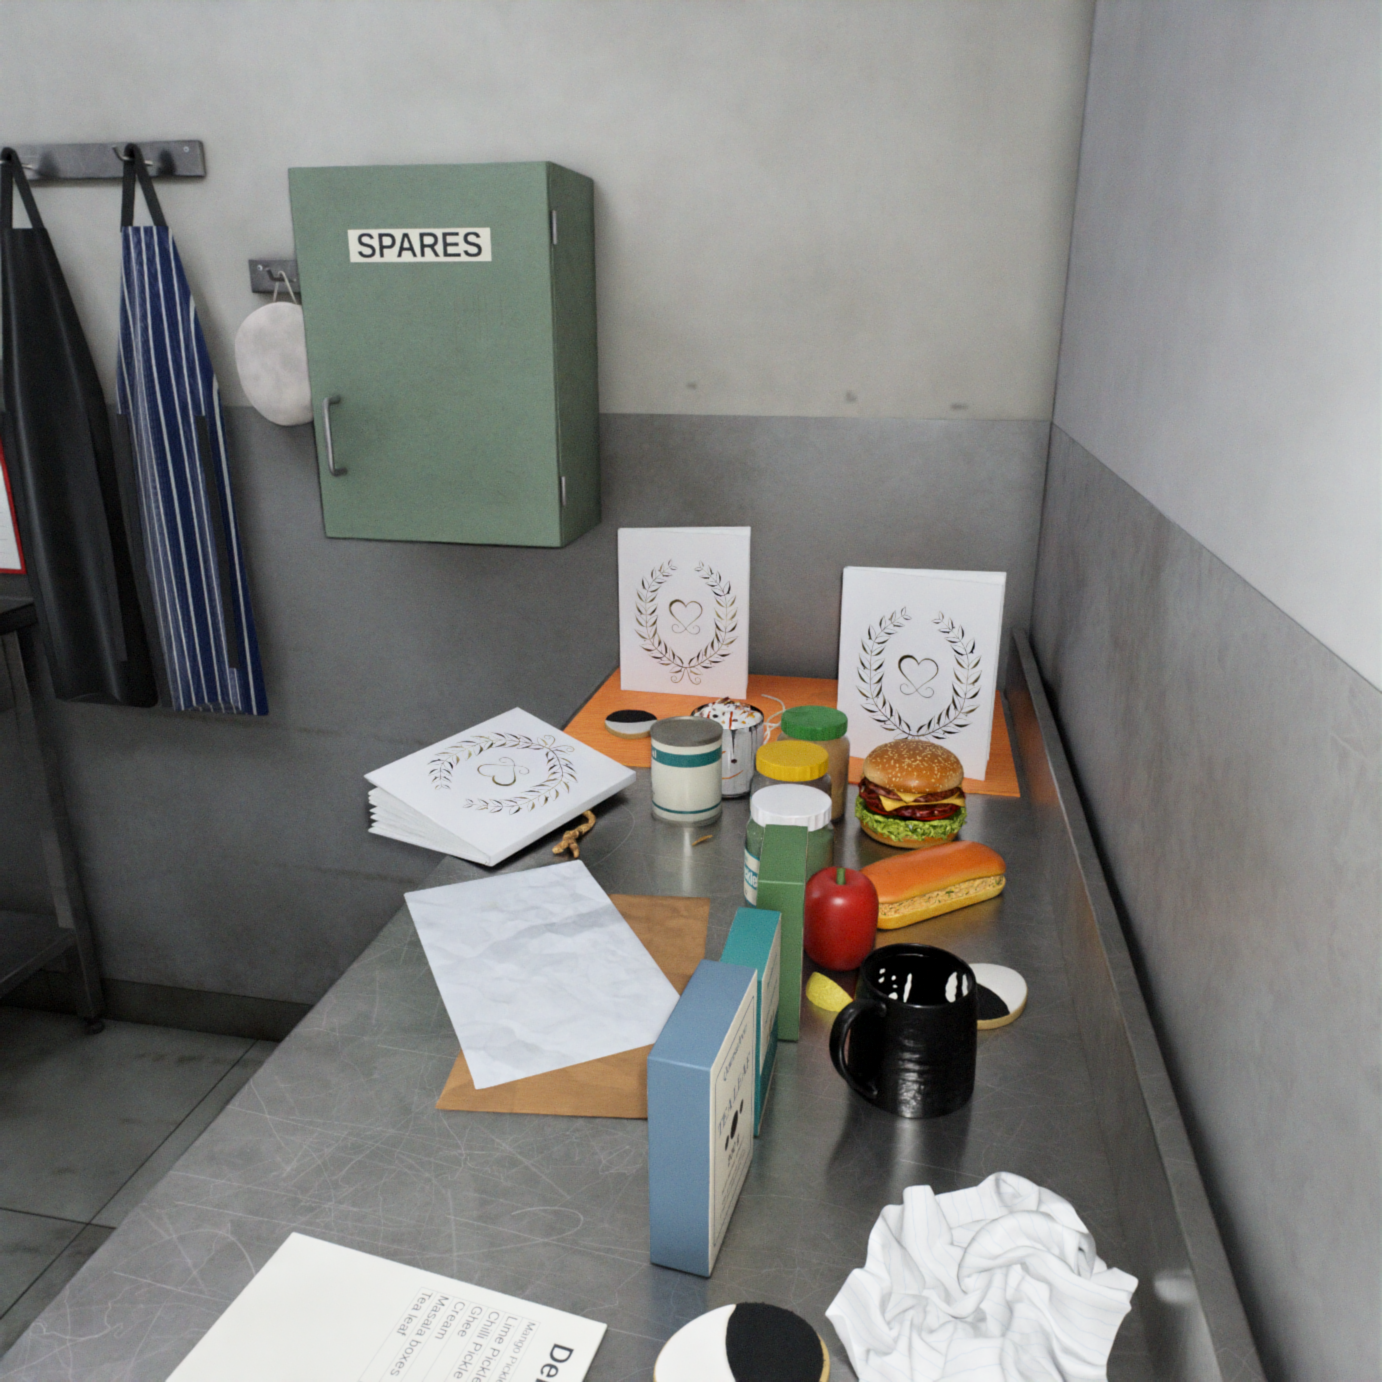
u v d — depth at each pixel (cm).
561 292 148.7
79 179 174.7
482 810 119.5
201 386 174.8
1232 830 61.5
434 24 157.2
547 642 183.7
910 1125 77.9
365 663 191.7
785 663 176.7
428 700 191.5
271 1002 219.6
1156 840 78.9
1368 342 47.4
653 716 153.5
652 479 171.6
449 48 157.8
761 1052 74.7
